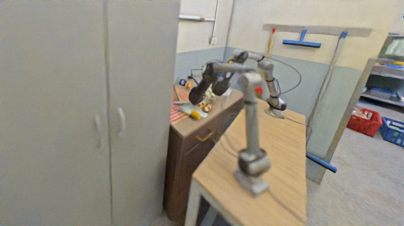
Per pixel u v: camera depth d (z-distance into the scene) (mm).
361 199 1213
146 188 824
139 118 663
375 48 1002
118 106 576
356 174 1422
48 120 432
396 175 1431
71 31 416
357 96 1082
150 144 756
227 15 1735
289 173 630
